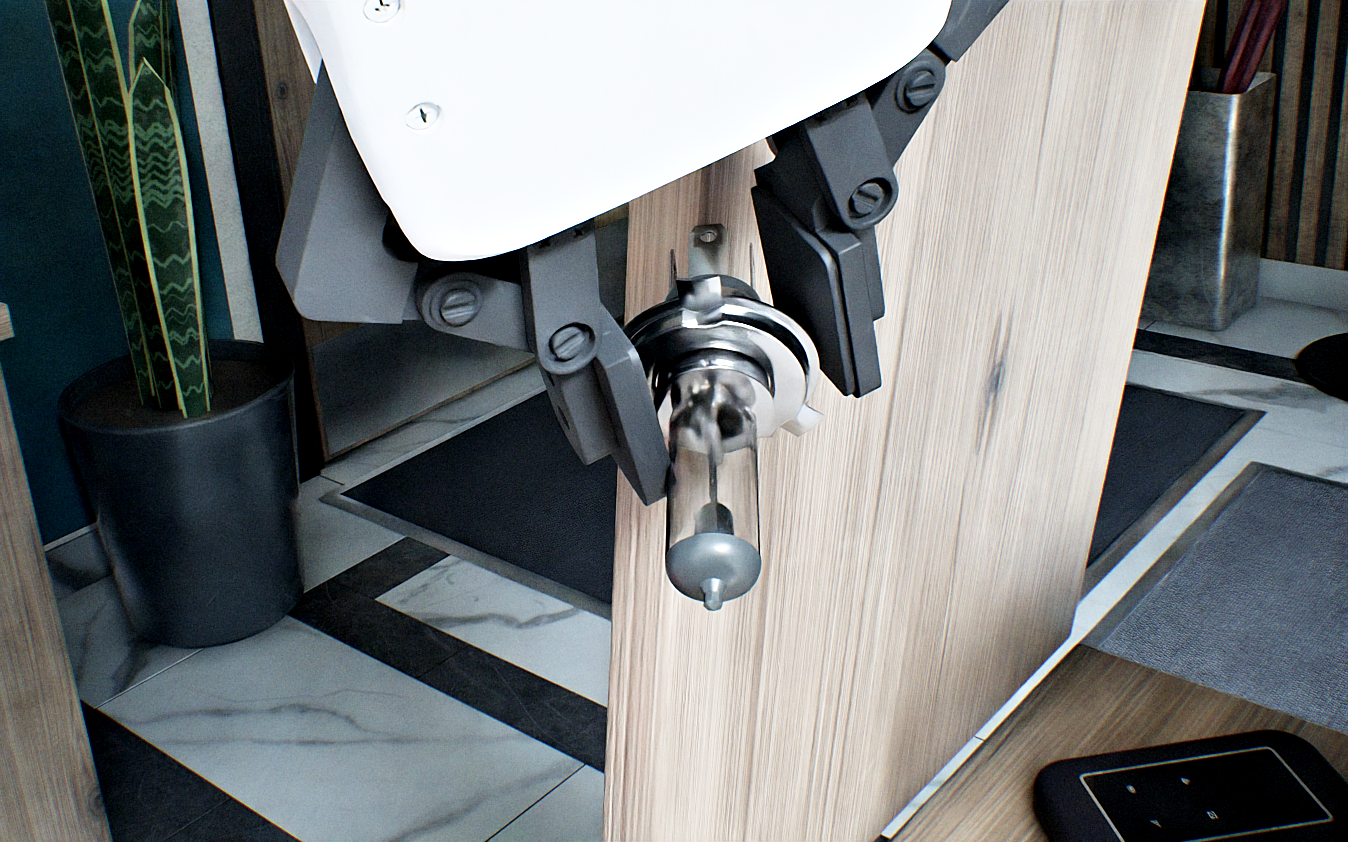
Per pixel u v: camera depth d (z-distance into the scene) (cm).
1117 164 52.6
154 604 203.8
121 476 194.7
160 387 202.6
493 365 285.0
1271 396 259.1
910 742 55.1
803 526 42.6
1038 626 62.7
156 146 185.8
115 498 197.1
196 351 198.6
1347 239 288.7
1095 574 209.0
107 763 184.6
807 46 23.3
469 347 279.1
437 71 20.9
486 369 283.7
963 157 42.9
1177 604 200.7
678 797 41.9
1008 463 53.7
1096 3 46.7
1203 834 52.8
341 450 260.1
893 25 24.0
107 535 202.7
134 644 209.4
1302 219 292.4
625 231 307.4
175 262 192.6
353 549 230.4
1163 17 51.5
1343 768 57.8
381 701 192.9
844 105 25.4
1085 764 56.7
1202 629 195.1
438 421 272.5
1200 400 258.2
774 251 29.8
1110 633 195.3
